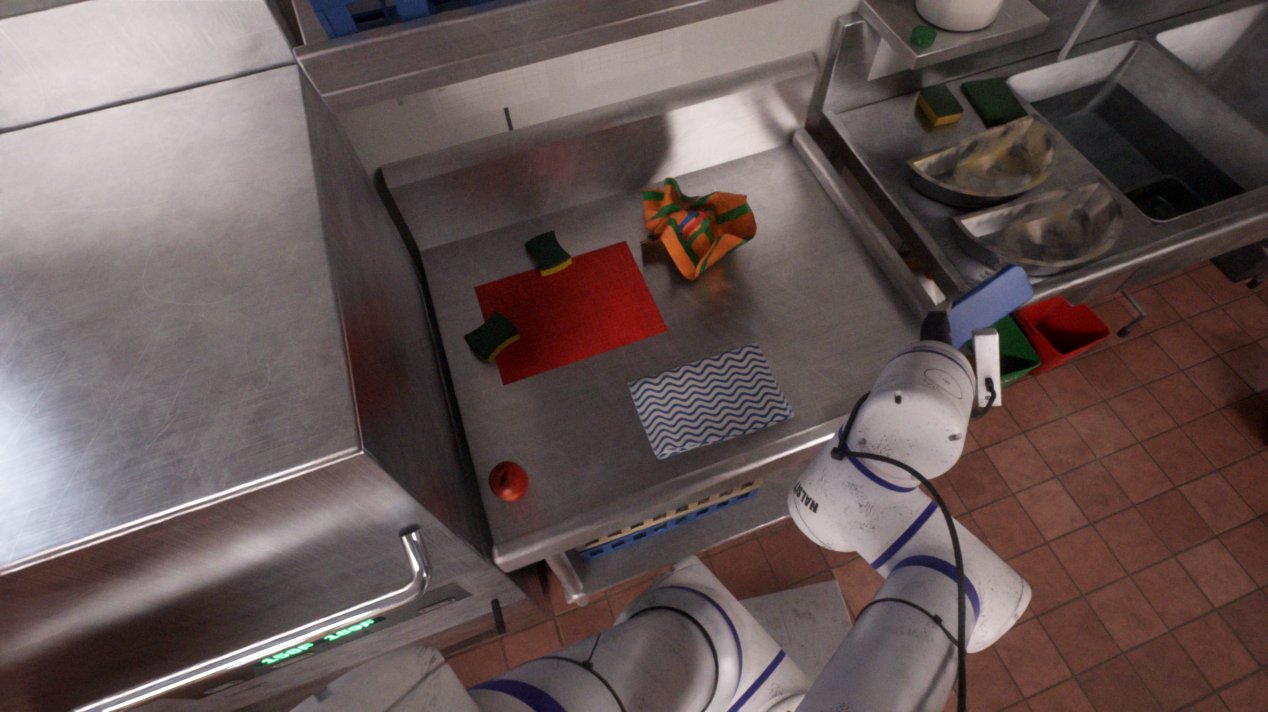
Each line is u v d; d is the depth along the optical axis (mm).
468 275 1323
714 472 1053
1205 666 1690
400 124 1154
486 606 1311
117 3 756
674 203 1298
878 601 564
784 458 1074
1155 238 1280
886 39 1246
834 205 1393
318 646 1114
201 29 809
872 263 1311
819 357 1203
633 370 1200
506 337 1211
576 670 431
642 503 1031
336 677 1358
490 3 531
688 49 1239
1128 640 1726
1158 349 2173
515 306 1279
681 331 1240
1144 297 2281
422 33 526
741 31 1248
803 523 725
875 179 1354
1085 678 1683
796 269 1308
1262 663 1690
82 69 799
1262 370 2121
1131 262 1227
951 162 1373
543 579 1848
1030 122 1385
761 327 1240
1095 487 1938
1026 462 1983
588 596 1653
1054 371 2139
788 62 1331
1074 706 1653
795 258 1323
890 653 484
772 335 1230
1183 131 1575
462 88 1138
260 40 844
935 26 1225
